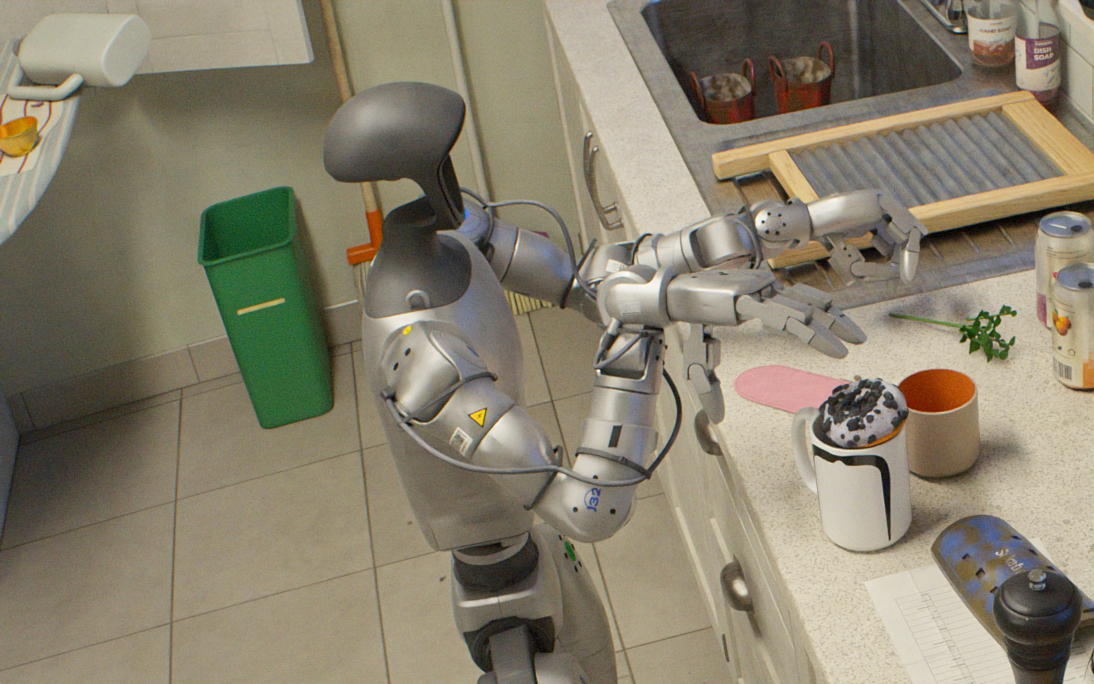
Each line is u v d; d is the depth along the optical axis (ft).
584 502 4.985
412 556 10.177
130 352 11.494
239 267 10.454
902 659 4.893
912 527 5.341
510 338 5.391
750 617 7.326
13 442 11.284
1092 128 7.372
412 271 5.130
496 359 5.248
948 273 6.473
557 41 8.704
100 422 11.541
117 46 8.523
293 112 10.889
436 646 9.552
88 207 10.710
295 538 10.369
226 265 10.409
